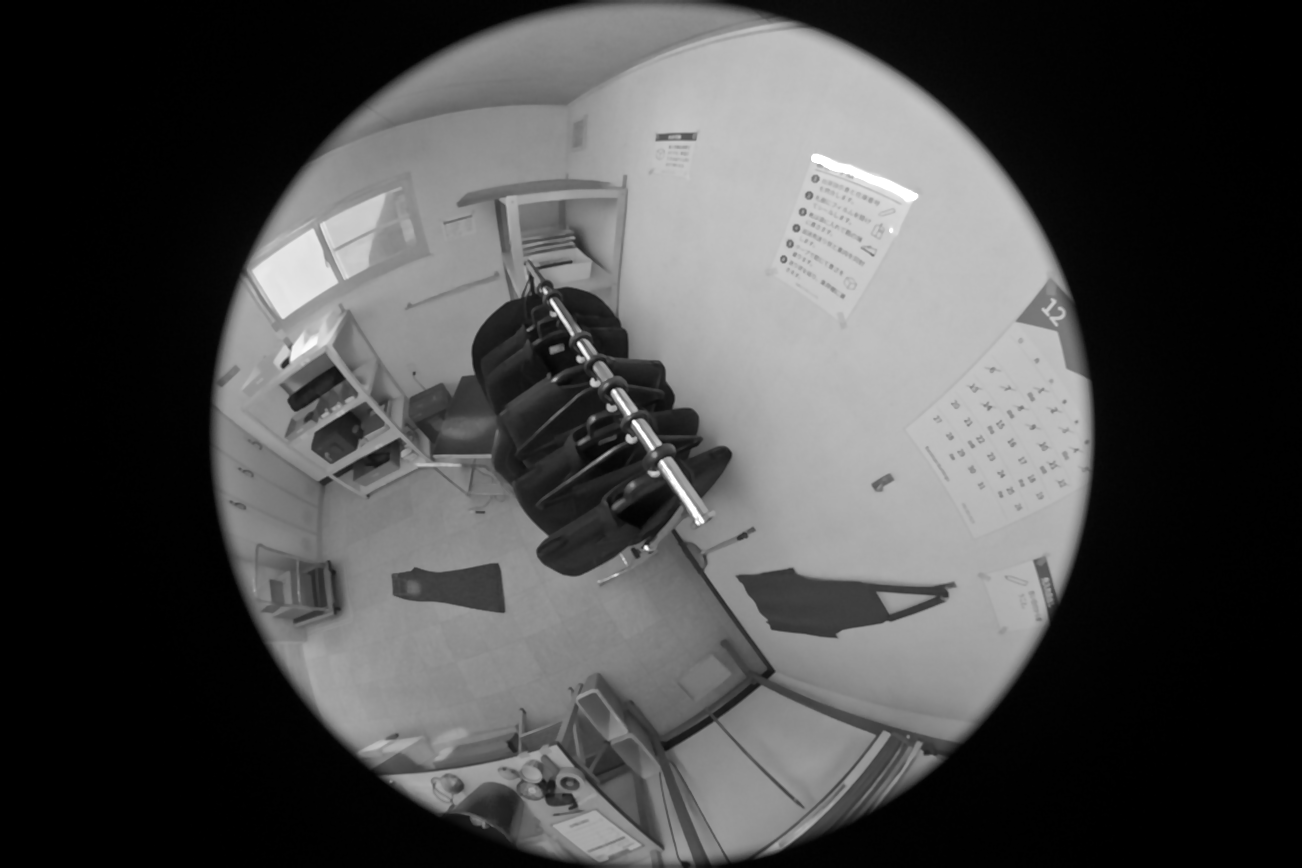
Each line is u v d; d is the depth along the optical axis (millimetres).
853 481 505
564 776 333
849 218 277
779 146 279
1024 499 135
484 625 1228
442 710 735
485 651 1120
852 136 165
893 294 286
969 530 242
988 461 203
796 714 702
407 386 1533
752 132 293
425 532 1477
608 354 854
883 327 331
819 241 354
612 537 513
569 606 1443
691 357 897
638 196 705
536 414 551
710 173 447
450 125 446
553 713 961
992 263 109
